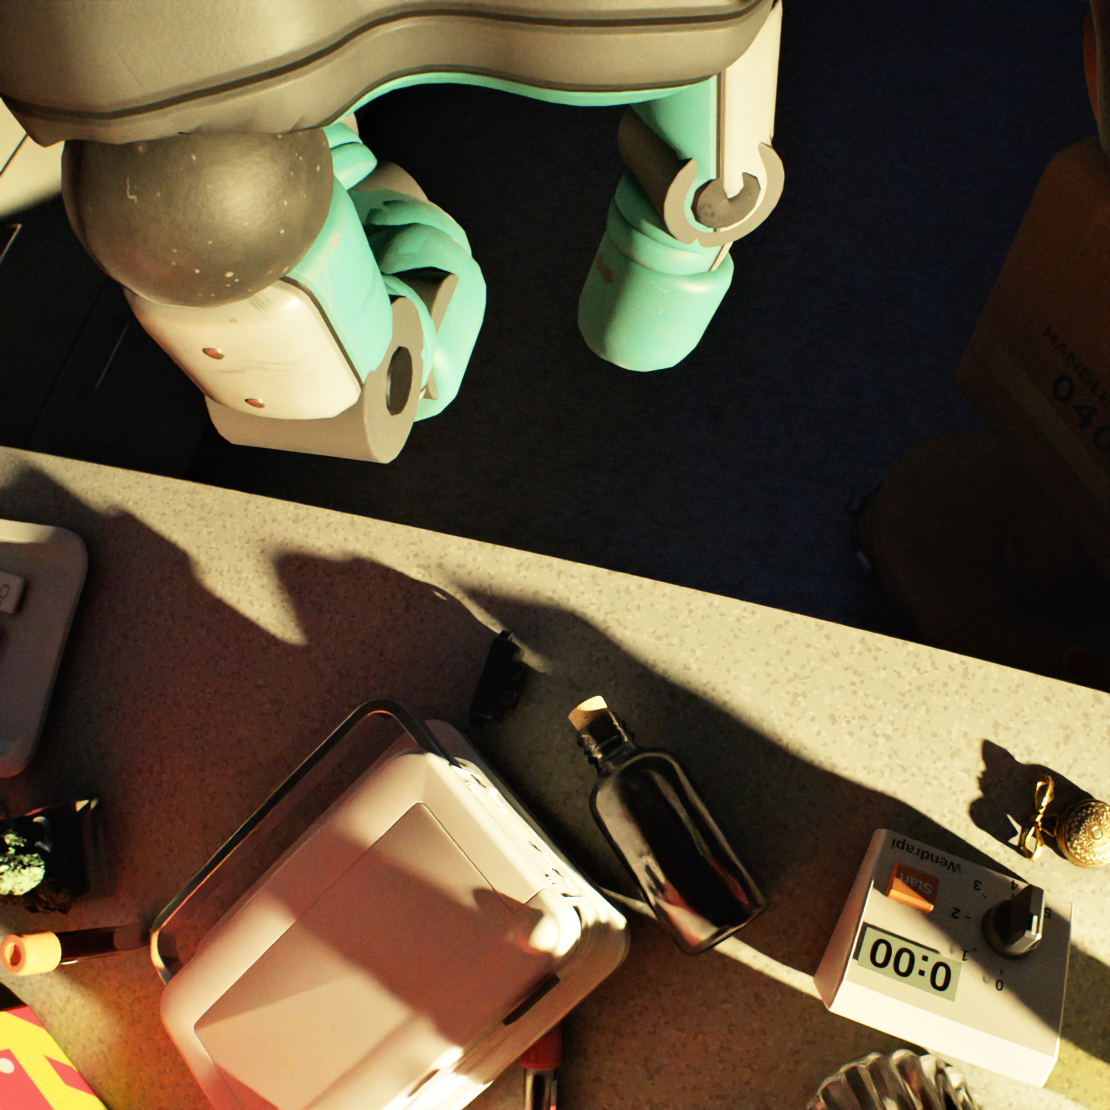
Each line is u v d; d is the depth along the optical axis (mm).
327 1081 236
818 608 1242
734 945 296
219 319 66
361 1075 235
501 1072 272
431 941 244
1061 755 300
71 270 908
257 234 57
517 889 245
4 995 314
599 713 292
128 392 1092
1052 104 1425
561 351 1373
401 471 1351
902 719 308
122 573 352
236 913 257
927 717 308
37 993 313
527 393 1360
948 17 1500
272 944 252
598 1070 291
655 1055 290
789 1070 285
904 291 1347
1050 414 567
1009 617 953
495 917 243
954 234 1366
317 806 320
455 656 328
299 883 256
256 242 58
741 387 1329
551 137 1490
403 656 330
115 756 333
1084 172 400
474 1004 237
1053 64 1451
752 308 1361
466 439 1352
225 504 353
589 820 310
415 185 120
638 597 326
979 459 997
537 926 239
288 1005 245
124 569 352
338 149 111
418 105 1551
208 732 331
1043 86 1437
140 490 360
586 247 1418
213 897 316
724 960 296
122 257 54
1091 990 281
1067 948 259
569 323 1384
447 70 61
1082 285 452
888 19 1507
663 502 1297
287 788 283
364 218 113
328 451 96
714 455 1307
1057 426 568
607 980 297
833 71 1478
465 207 1467
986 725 305
